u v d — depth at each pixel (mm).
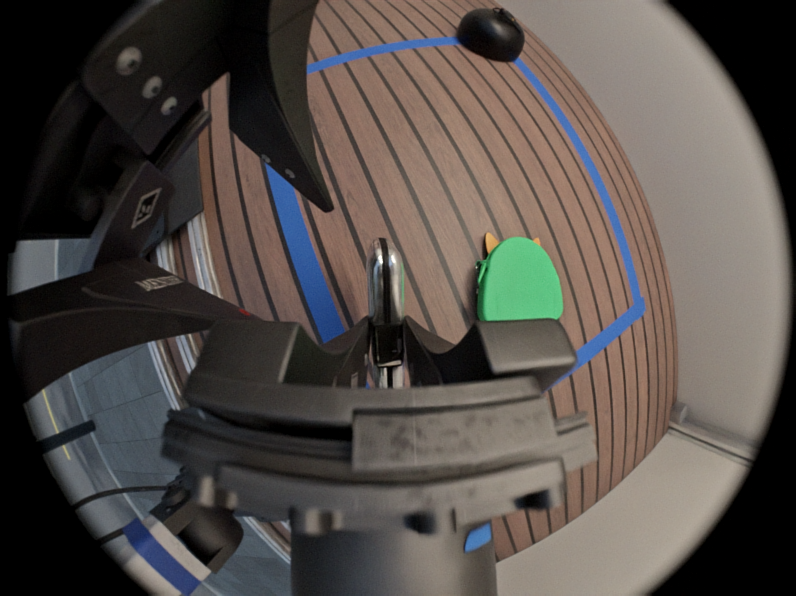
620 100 244
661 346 295
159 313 53
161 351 237
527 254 253
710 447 157
